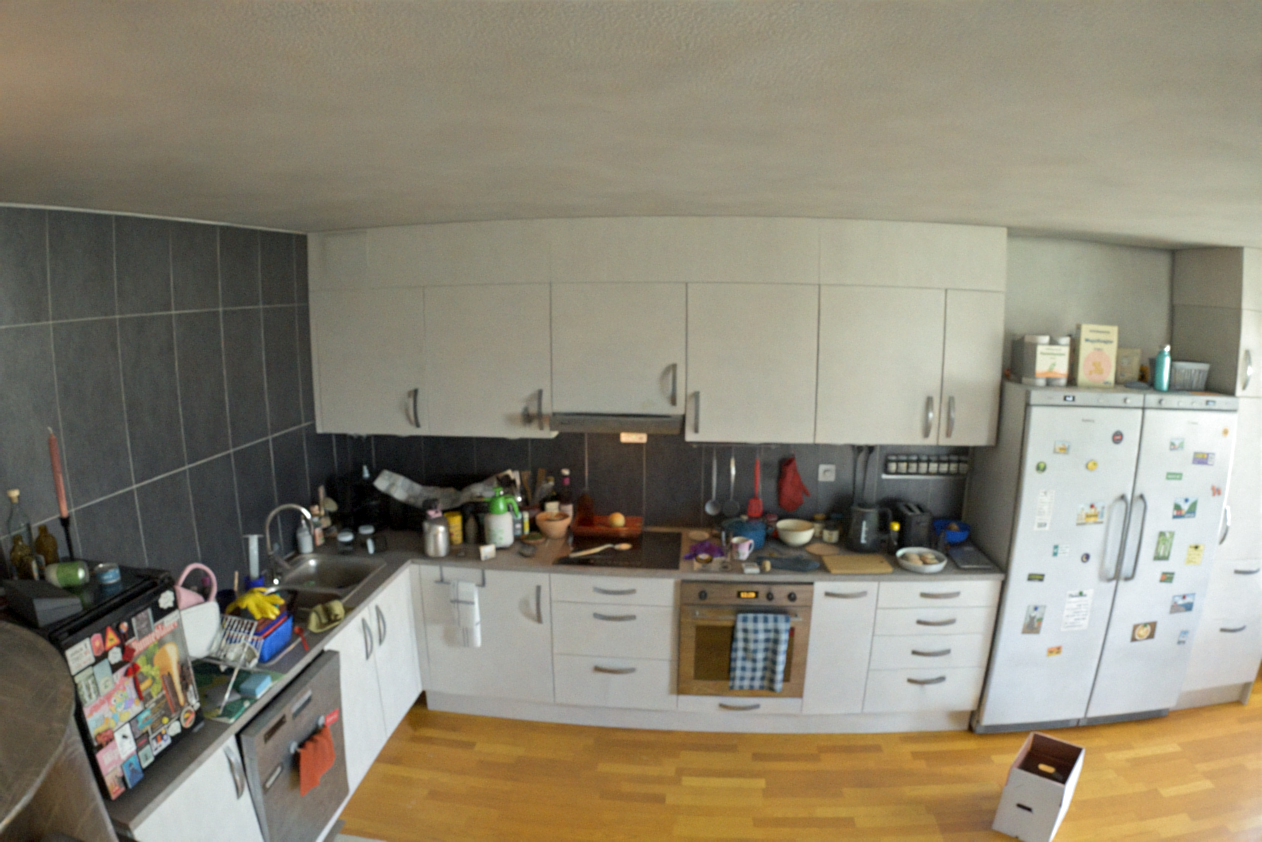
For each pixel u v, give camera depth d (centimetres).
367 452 386.0
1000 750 295.4
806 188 220.4
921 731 319.4
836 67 97.6
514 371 332.5
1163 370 274.1
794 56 94.0
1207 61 69.0
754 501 358.8
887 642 306.6
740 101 120.2
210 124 117.1
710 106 124.4
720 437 325.9
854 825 257.8
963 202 228.2
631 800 282.2
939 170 173.8
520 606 325.5
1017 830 235.2
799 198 244.5
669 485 367.5
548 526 351.4
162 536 234.4
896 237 299.7
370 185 205.5
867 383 312.9
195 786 166.2
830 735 323.5
